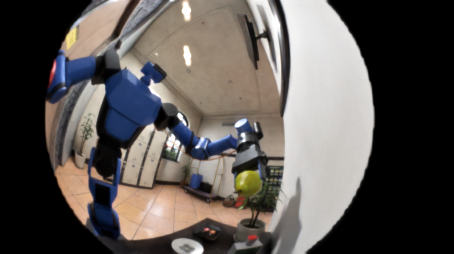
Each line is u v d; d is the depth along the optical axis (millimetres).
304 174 188
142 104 344
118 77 254
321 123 137
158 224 744
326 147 105
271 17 284
